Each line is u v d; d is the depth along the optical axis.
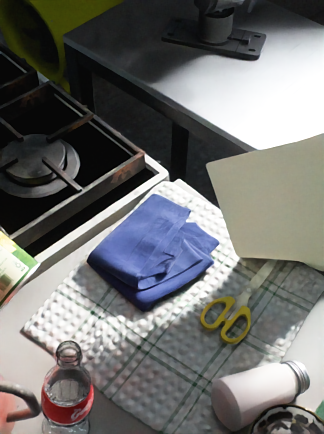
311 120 0.941
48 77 2.238
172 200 0.843
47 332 0.706
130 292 0.727
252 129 0.926
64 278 0.758
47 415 0.558
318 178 0.686
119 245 0.765
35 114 0.970
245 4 1.162
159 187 0.859
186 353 0.690
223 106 0.961
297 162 0.673
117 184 0.863
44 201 0.848
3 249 0.682
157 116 2.241
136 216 0.806
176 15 1.134
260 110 0.955
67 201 0.803
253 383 0.608
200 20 1.036
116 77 1.050
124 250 0.762
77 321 0.716
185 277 0.744
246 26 1.112
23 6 2.160
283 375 0.625
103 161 0.901
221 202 0.720
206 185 2.010
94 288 0.747
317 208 0.712
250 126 0.930
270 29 1.106
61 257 0.802
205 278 0.758
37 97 0.970
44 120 0.960
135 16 1.131
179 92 0.983
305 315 0.724
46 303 0.732
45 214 0.788
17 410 0.601
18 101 0.945
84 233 0.807
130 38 1.083
